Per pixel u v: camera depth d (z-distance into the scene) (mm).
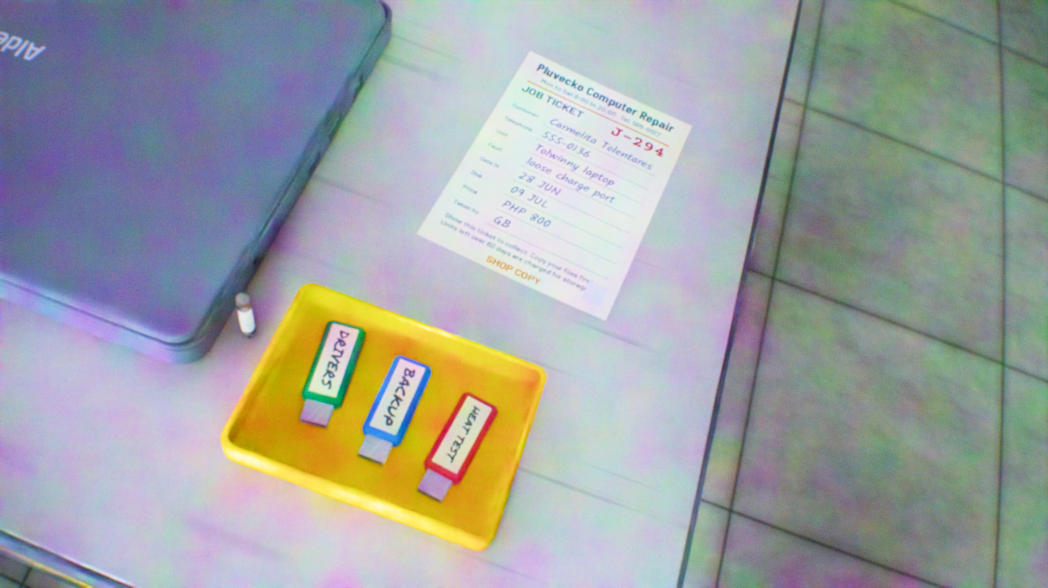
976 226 1564
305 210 445
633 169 496
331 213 447
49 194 389
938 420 1346
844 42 1748
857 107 1660
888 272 1474
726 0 583
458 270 443
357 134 475
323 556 364
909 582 1207
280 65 448
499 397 410
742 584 1166
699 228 484
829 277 1446
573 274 453
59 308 377
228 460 377
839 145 1601
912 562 1223
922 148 1637
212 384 392
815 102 1646
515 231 461
